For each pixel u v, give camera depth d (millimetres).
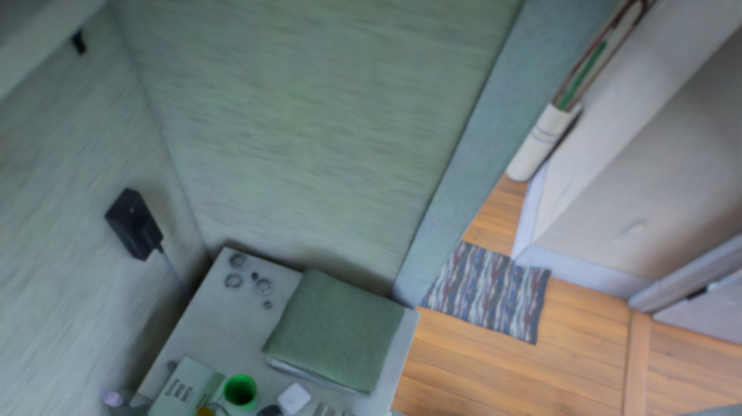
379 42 422
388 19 399
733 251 1457
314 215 726
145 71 575
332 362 696
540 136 1974
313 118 539
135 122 612
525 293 1938
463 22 378
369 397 757
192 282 1003
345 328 723
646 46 1463
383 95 472
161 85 587
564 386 1753
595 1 322
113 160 598
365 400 759
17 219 485
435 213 594
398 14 392
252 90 535
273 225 805
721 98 1125
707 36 1103
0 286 497
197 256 976
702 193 1375
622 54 1661
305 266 905
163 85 586
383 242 721
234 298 847
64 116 494
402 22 397
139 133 629
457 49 400
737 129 1175
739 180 1295
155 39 521
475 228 2104
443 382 1758
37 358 600
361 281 871
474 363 1795
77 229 581
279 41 461
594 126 1660
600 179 1467
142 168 666
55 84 467
